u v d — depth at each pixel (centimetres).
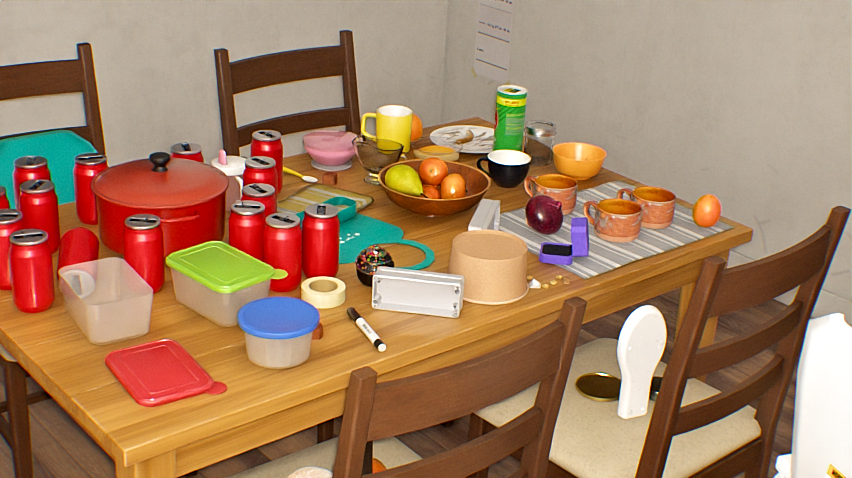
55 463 286.3
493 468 294.2
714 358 200.2
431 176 242.9
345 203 241.0
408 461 211.8
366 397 149.7
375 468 196.4
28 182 214.4
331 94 461.4
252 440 183.4
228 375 181.6
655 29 404.9
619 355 222.2
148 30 402.3
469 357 209.7
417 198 235.4
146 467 169.1
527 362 166.6
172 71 413.5
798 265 202.0
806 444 160.0
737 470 229.1
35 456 288.5
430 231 235.9
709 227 244.7
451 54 488.5
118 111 405.5
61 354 184.7
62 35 383.5
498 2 460.6
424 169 243.4
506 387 165.0
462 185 240.9
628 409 227.2
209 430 170.6
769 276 196.4
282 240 203.5
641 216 235.9
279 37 437.0
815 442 157.8
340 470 156.1
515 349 163.5
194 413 171.5
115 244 215.0
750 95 381.4
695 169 404.9
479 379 160.5
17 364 245.2
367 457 186.5
